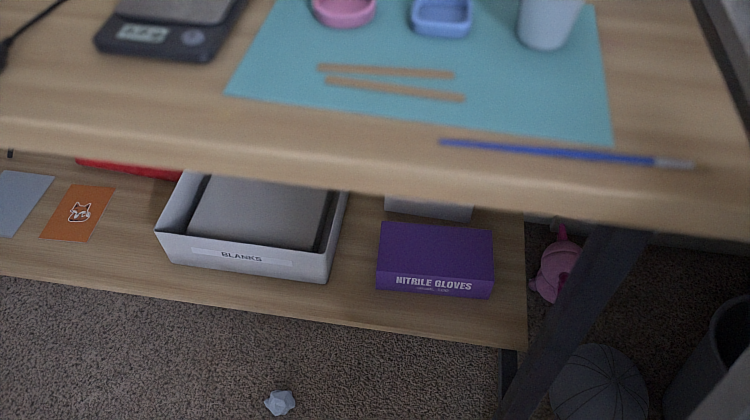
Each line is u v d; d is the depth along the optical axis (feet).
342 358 3.588
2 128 1.368
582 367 3.219
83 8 1.674
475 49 1.550
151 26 1.524
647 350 3.653
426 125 1.346
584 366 3.217
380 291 3.167
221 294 3.140
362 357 3.595
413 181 1.284
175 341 3.651
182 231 3.375
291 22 1.629
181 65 1.492
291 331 3.709
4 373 3.493
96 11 1.664
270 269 3.138
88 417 3.322
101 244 3.357
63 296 3.862
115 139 1.334
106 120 1.343
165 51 1.457
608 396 3.052
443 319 3.055
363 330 3.721
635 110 1.394
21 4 1.684
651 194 1.210
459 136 1.322
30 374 3.491
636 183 1.229
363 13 1.592
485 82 1.452
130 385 3.453
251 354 3.598
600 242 1.588
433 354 3.615
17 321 3.731
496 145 1.285
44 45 1.545
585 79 1.466
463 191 1.284
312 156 1.278
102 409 3.354
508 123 1.347
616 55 1.549
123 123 1.337
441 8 1.666
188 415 3.337
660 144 1.313
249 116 1.360
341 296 3.142
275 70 1.475
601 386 3.103
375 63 1.501
